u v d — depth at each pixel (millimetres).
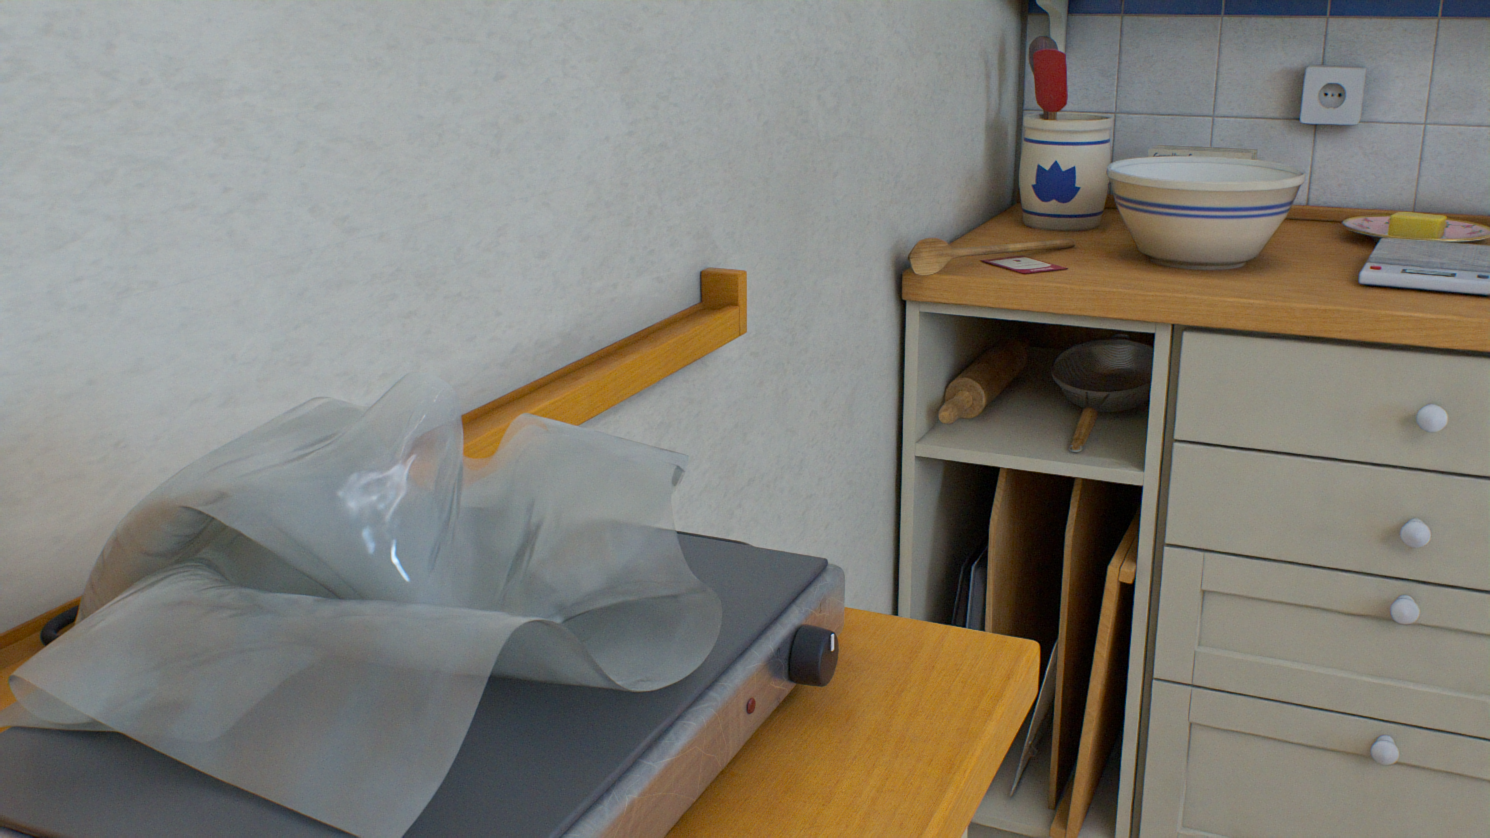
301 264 847
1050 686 2148
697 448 1381
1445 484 1687
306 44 829
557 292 1113
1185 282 1793
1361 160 2171
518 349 1072
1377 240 2038
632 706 520
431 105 942
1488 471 1664
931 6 1885
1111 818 2055
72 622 698
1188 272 1850
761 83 1418
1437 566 1716
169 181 748
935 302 1860
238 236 798
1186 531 1828
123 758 487
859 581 1889
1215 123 2240
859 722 602
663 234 1264
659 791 494
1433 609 1732
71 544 718
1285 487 1763
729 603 603
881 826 529
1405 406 1681
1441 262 1765
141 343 744
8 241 665
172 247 755
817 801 545
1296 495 1760
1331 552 1762
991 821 2064
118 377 733
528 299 1077
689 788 518
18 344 677
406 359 949
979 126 2166
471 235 1000
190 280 770
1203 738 1904
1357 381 1695
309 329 860
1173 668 1886
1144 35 2247
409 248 939
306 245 849
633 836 480
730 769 567
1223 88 2221
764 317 1494
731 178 1380
